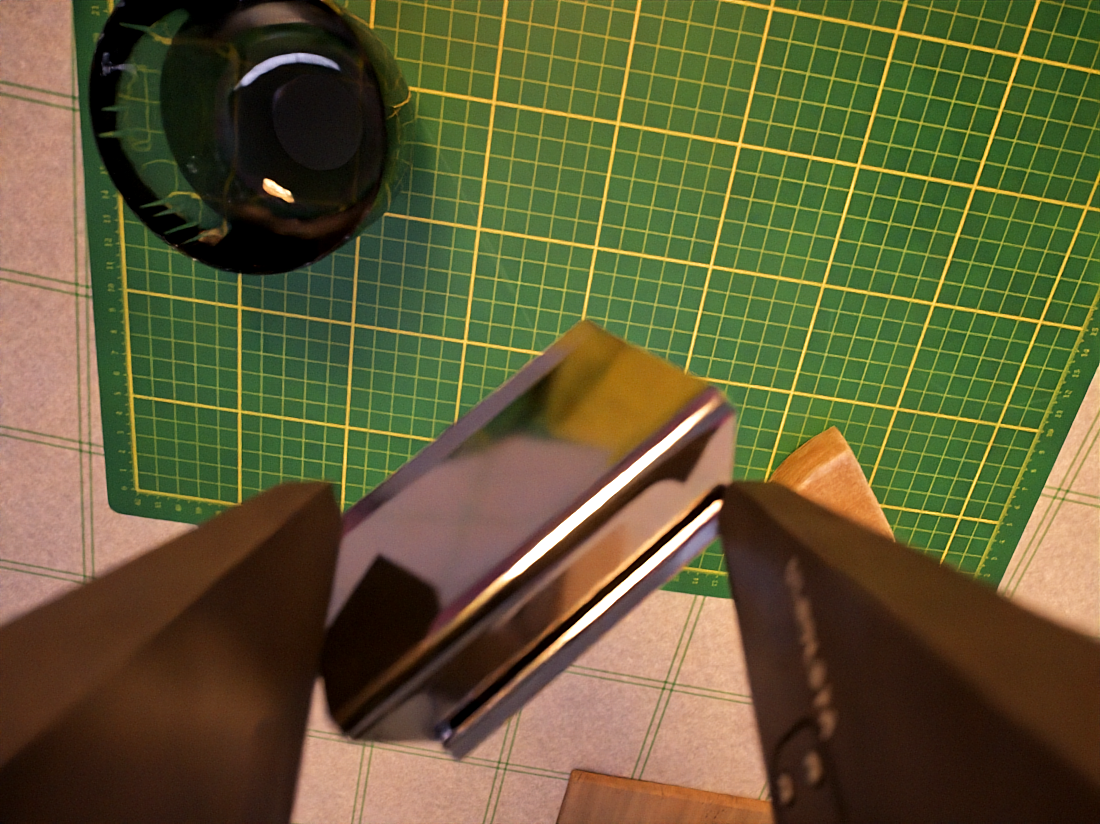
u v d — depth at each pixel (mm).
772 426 346
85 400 347
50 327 333
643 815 434
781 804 81
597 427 98
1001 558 373
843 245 314
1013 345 330
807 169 303
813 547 72
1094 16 281
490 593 87
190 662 58
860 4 280
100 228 314
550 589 93
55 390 345
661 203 309
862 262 317
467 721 109
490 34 285
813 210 309
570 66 289
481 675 101
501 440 109
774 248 315
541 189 307
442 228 313
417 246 316
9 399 347
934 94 292
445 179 306
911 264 317
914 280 320
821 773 70
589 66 289
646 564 113
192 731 58
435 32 285
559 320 328
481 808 444
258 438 350
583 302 325
